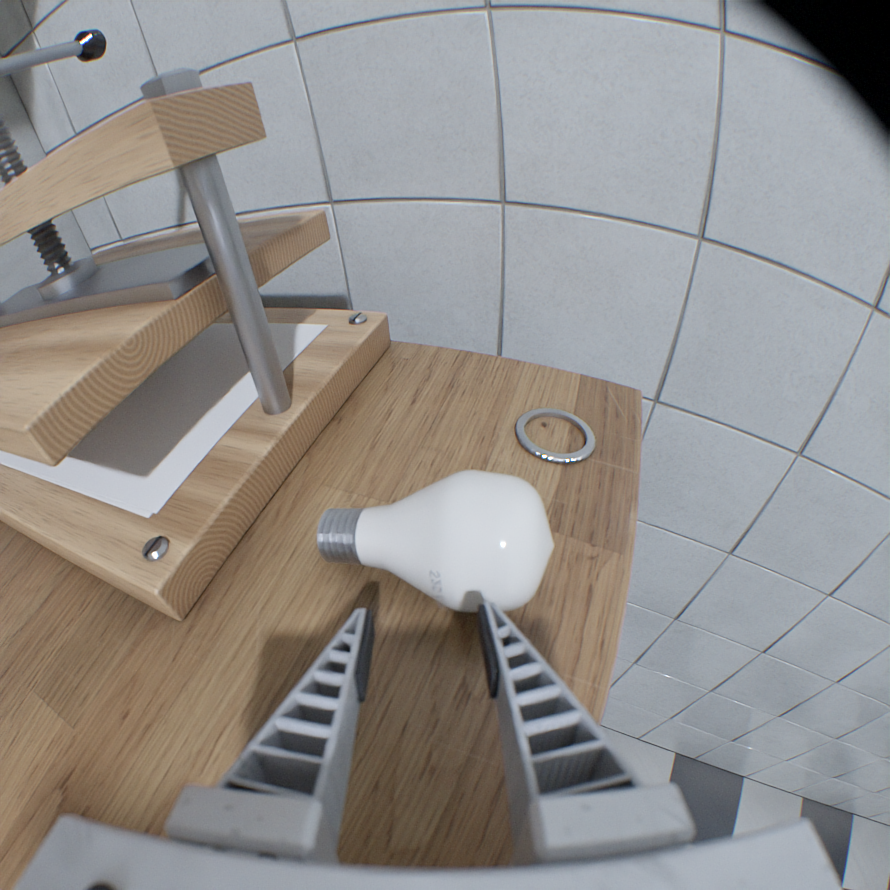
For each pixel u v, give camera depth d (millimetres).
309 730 96
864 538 238
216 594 230
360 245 350
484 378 286
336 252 367
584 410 250
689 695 592
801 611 346
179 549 212
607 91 149
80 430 171
